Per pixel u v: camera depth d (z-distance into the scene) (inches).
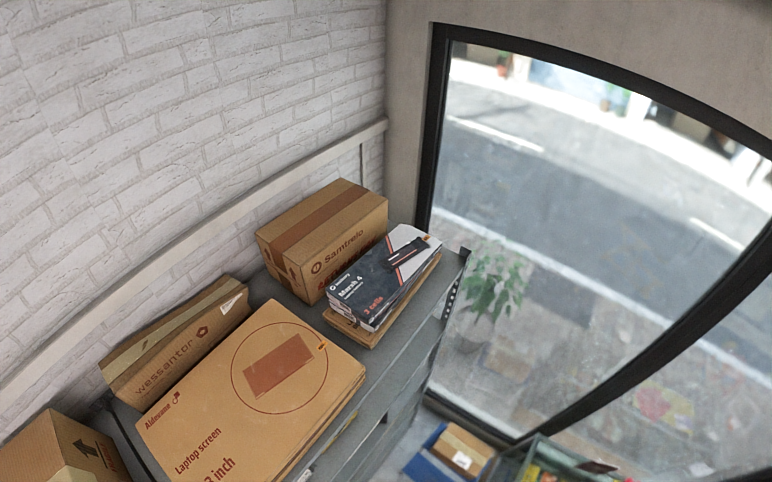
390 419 46.92
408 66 32.61
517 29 23.65
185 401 19.00
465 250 33.77
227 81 20.23
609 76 22.00
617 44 19.32
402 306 28.32
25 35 8.09
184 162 20.49
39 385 14.95
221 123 21.62
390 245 30.13
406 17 28.82
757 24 10.96
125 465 17.33
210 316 22.35
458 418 84.38
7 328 12.24
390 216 50.24
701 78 16.33
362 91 33.40
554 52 23.75
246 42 19.72
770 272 19.43
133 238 19.27
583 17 19.66
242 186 26.24
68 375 17.15
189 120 19.28
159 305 23.41
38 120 10.76
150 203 19.45
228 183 24.82
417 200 46.03
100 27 11.28
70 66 10.99
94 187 15.37
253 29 19.55
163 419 17.84
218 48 18.23
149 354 18.71
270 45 21.50
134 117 15.80
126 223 18.36
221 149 22.73
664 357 33.53
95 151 14.53
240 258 29.75
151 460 18.08
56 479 10.33
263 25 20.01
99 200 16.00
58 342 15.35
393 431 57.54
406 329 27.86
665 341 32.33
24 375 13.24
